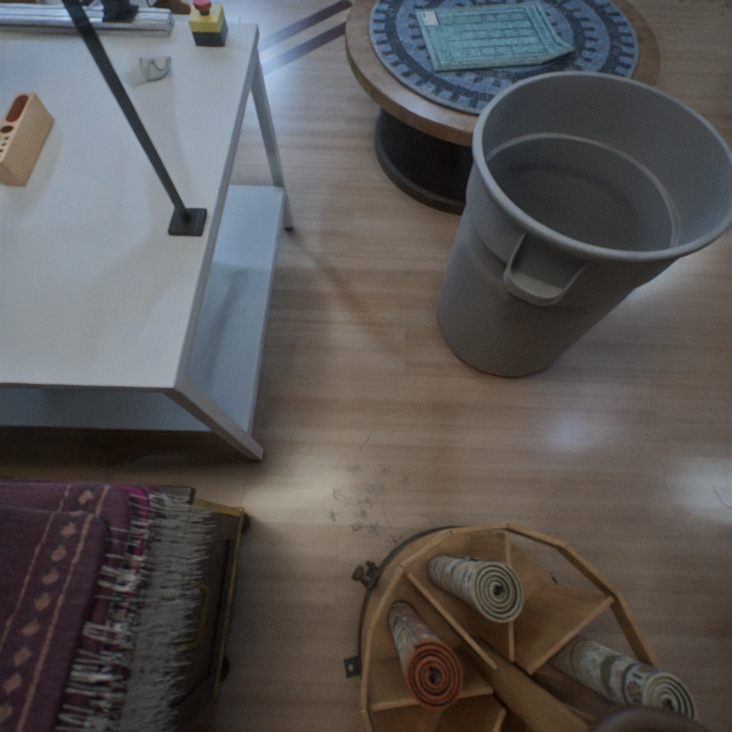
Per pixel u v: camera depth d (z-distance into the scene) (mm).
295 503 1234
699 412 1374
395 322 1495
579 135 1104
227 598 1022
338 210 1709
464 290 1160
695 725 382
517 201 1314
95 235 750
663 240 1005
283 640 1092
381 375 1409
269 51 2146
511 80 1335
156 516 617
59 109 888
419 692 585
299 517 1218
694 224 924
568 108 1047
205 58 970
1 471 1257
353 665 1069
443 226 1684
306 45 2172
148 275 716
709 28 2300
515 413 1362
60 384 634
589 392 1397
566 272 850
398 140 1616
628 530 1219
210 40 974
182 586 679
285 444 1306
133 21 974
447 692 580
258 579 1150
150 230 757
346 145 1868
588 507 1244
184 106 899
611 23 1478
